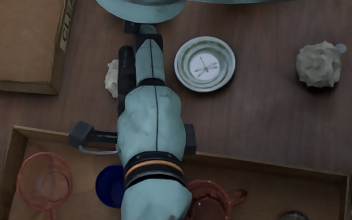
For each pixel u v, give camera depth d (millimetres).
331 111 871
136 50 636
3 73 1088
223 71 941
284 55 927
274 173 851
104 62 1030
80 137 593
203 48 967
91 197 944
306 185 842
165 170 542
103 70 1025
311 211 827
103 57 1035
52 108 1031
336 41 907
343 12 920
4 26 1127
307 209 829
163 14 490
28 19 1114
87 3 1087
